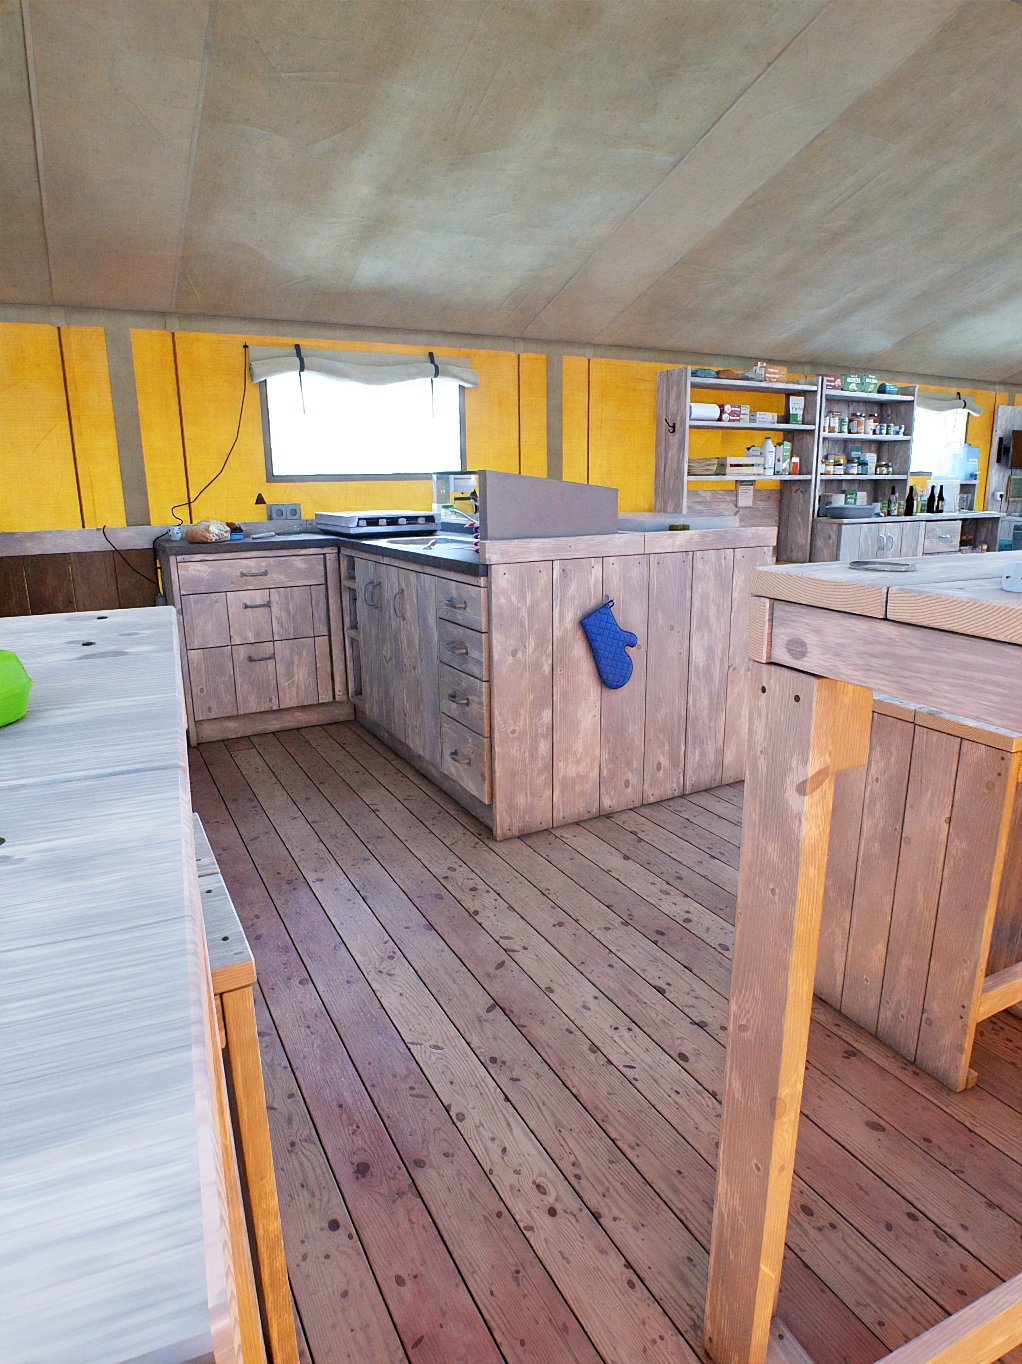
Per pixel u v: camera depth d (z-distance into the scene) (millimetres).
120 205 2998
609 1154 1414
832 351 5630
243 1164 813
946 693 629
